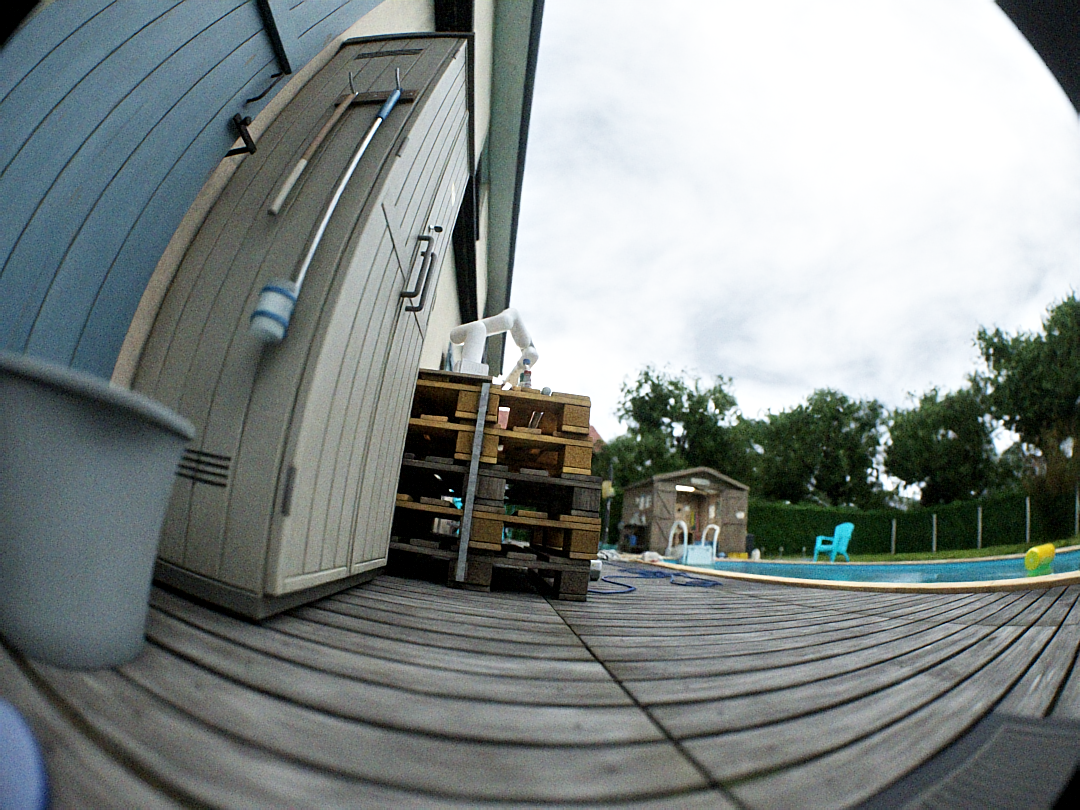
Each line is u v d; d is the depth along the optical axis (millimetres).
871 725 245
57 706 103
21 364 135
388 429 1037
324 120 709
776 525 13366
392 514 1166
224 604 474
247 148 591
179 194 471
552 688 470
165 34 214
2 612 107
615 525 13011
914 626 602
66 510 174
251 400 550
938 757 122
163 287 581
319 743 243
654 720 376
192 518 497
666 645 724
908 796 101
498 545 1291
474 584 1279
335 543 730
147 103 286
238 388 549
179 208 486
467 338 1550
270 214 597
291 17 463
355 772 217
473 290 4697
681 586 1977
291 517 533
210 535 495
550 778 251
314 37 605
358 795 189
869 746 206
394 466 1148
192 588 473
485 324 1749
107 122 229
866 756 191
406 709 352
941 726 172
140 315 535
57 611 153
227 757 175
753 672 512
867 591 1395
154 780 114
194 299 580
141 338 552
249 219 626
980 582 840
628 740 325
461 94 1022
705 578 2587
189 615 418
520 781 244
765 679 471
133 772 107
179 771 133
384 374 910
